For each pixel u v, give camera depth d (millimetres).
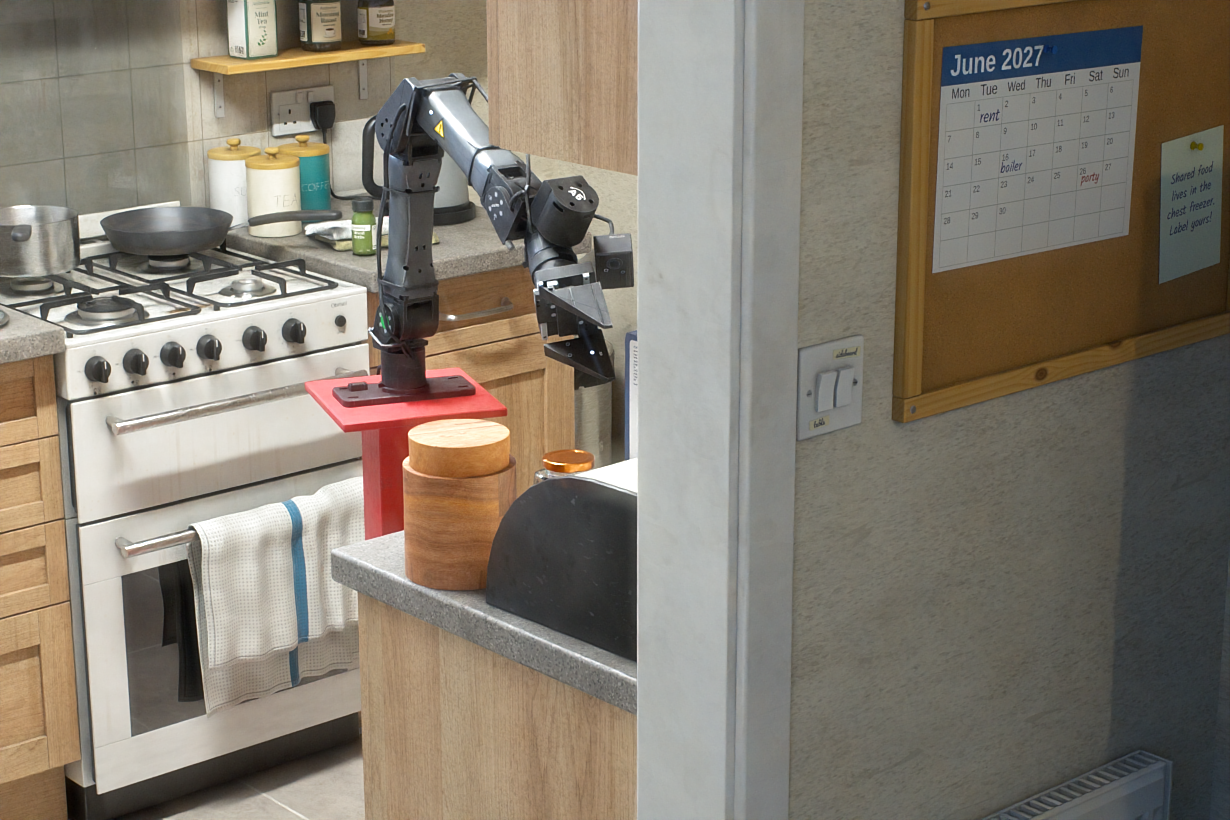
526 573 2581
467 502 2658
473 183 3050
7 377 3851
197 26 4605
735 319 2119
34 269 4167
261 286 4236
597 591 2500
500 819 2674
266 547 4120
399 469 3308
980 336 2331
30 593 3962
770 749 2249
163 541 3995
